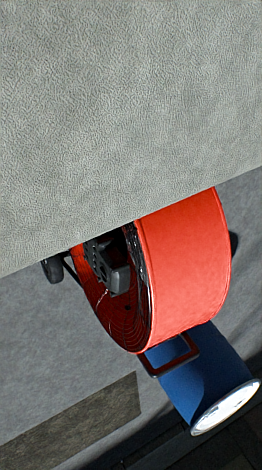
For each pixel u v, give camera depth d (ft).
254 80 0.797
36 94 0.574
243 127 0.877
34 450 9.049
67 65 0.570
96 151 0.702
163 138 0.769
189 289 2.586
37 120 0.602
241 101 0.817
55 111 0.608
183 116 0.758
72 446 10.265
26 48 0.524
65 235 0.800
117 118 0.679
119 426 11.267
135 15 0.574
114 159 0.737
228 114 0.822
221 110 0.803
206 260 2.587
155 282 2.404
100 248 3.016
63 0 0.509
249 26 0.699
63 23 0.528
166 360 5.988
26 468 9.550
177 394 5.738
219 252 2.633
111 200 0.805
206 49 0.682
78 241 0.834
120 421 11.006
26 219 0.719
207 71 0.716
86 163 0.708
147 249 2.338
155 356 6.195
